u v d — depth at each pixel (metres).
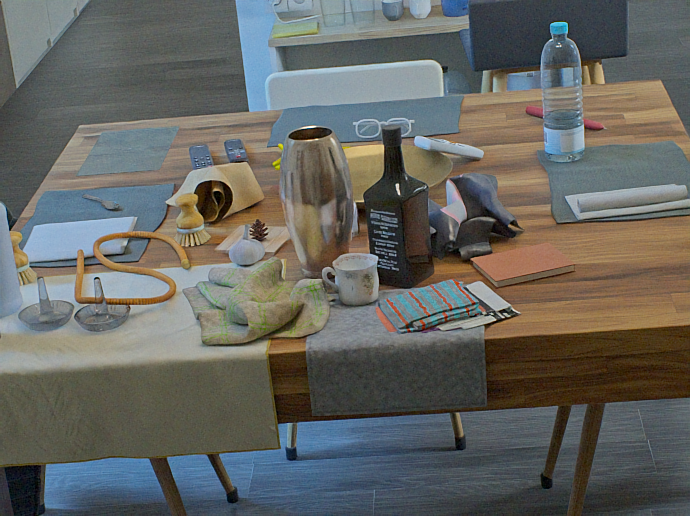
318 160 2.684
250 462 3.774
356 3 4.712
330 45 4.763
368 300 2.647
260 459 3.783
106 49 7.683
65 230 3.118
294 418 2.571
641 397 2.528
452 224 2.784
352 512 3.520
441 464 3.678
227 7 8.270
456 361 2.502
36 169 6.037
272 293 2.697
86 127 3.784
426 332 2.519
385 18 4.602
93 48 7.727
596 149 3.269
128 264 2.935
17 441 2.600
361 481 3.642
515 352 2.502
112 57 7.526
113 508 3.637
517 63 4.057
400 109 3.662
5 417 2.584
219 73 7.070
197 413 2.565
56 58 7.614
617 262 2.723
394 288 2.712
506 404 2.544
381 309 2.612
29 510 3.132
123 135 3.691
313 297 2.646
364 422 3.904
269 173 3.339
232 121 3.713
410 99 3.739
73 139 3.703
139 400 2.560
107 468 3.815
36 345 2.635
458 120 3.541
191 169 3.414
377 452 3.759
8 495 2.735
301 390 2.552
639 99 3.566
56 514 3.637
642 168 3.140
